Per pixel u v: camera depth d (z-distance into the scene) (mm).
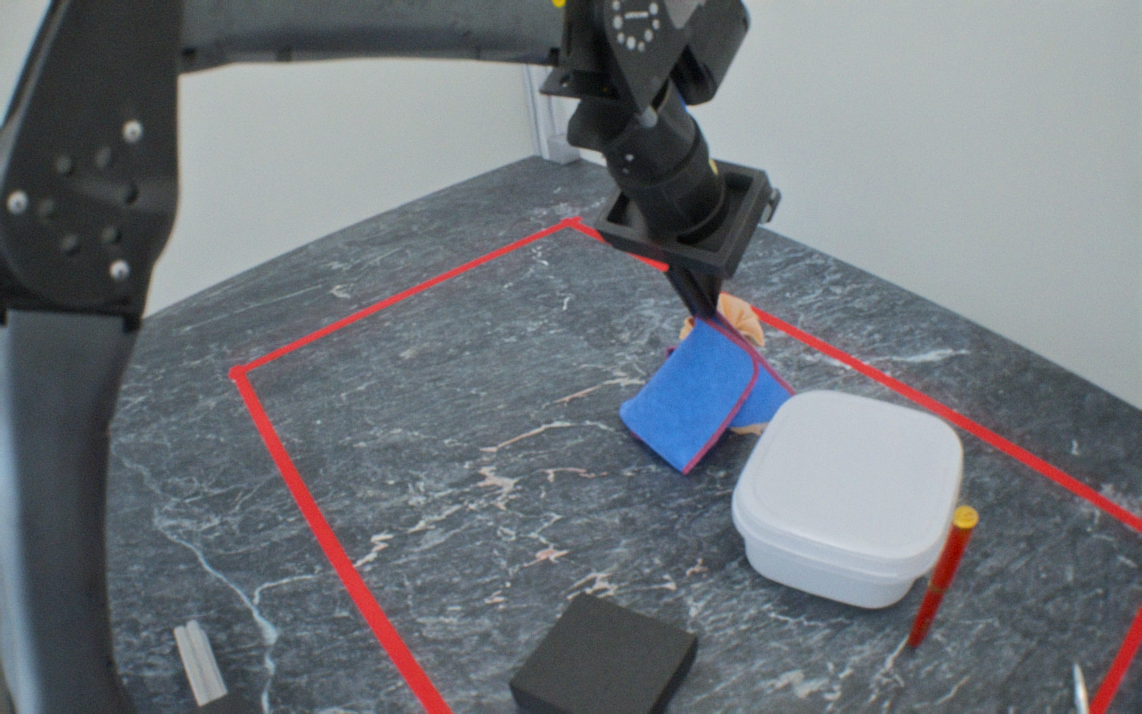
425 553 529
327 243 1028
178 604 499
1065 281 545
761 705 383
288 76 925
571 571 499
